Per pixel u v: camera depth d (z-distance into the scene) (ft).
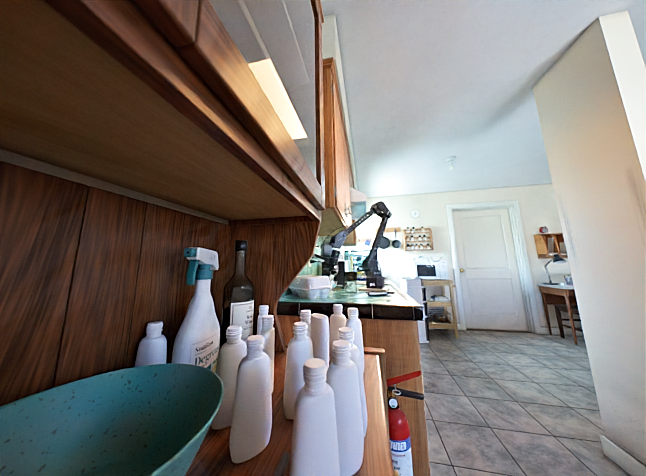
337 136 3.645
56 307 0.944
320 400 0.655
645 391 3.322
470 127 6.684
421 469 2.346
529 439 4.272
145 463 0.794
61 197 0.977
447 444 4.179
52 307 0.932
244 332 1.667
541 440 4.245
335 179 3.225
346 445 0.782
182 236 1.616
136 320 1.265
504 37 4.026
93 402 0.860
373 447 0.899
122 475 0.749
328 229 5.039
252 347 0.929
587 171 4.018
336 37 3.668
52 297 0.934
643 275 3.277
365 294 3.725
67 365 0.969
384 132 6.882
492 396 5.661
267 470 0.804
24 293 0.858
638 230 3.310
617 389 3.703
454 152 8.180
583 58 3.989
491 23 3.788
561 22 3.786
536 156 8.570
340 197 3.639
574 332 9.158
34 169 0.935
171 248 1.515
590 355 4.132
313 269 5.545
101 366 1.091
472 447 4.103
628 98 3.415
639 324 3.355
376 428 1.002
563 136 4.460
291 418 1.065
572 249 4.387
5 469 0.660
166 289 1.462
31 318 0.873
